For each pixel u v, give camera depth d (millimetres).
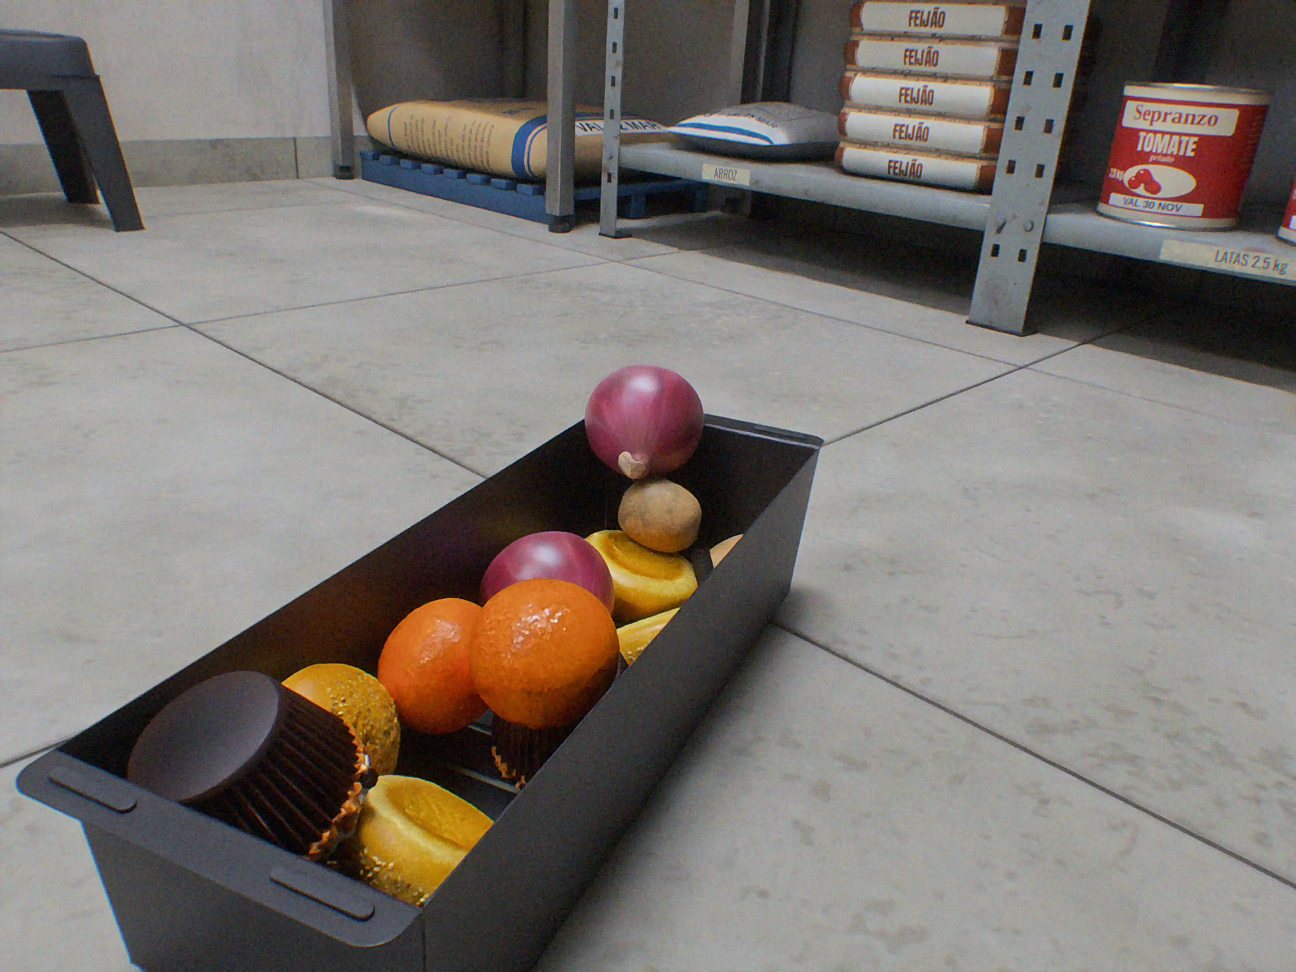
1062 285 1591
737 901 415
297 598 416
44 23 1760
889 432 934
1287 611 665
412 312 1225
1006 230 1259
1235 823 475
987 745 518
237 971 334
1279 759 521
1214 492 845
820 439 618
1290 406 1076
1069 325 1352
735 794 473
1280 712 559
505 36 2386
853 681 563
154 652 552
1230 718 551
